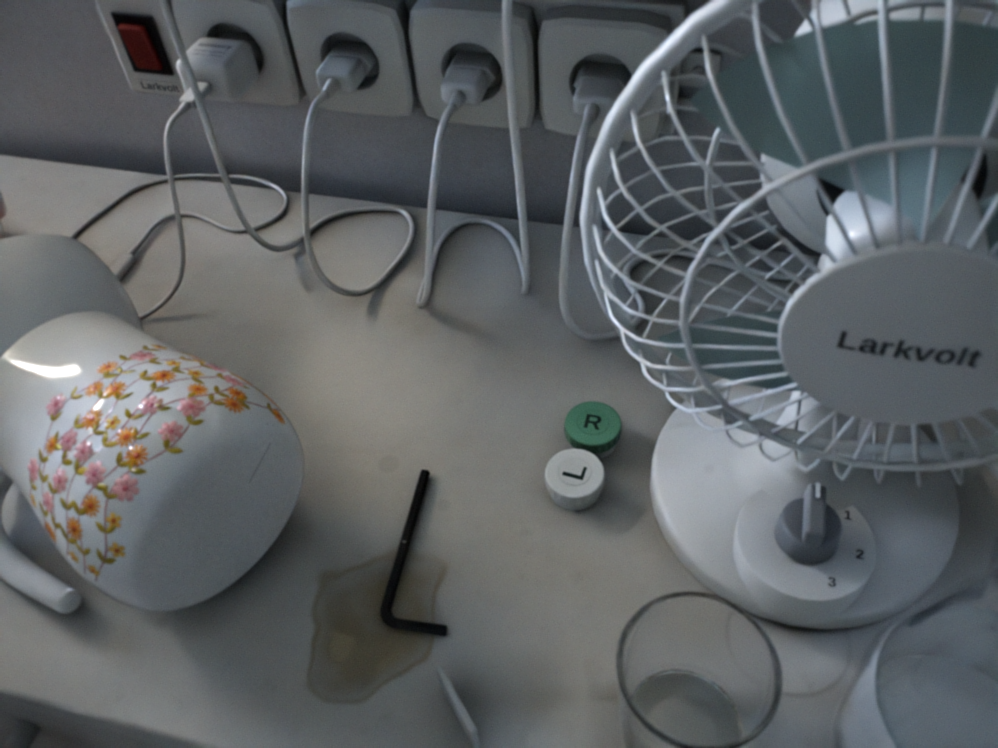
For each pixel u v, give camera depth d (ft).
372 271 2.052
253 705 1.376
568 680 1.376
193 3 1.903
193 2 1.901
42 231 2.220
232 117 2.242
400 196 2.291
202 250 2.137
